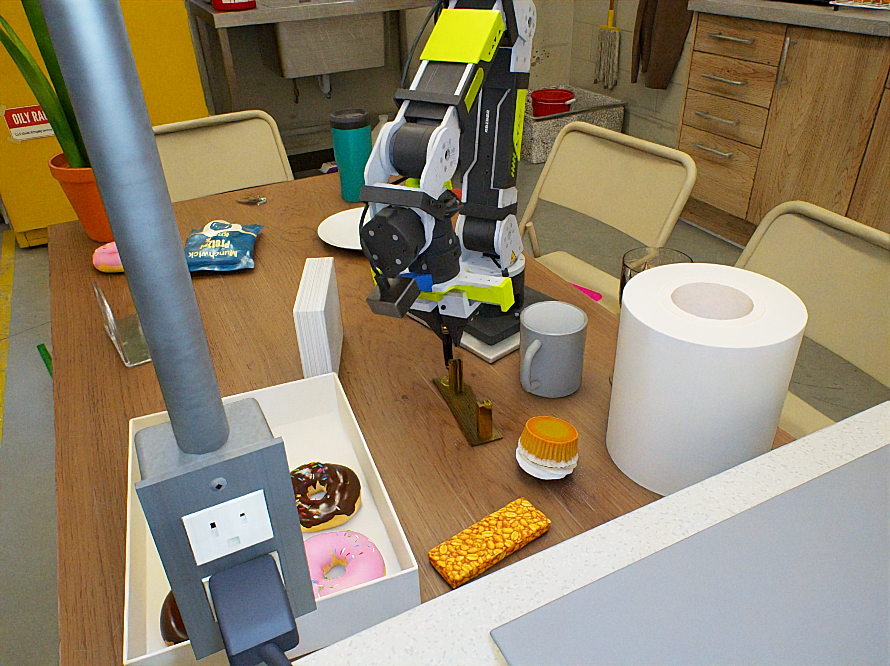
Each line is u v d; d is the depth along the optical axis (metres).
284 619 0.302
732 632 0.392
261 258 1.246
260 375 0.934
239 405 0.326
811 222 1.242
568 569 0.501
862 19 2.121
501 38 0.785
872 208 2.285
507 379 0.906
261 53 3.395
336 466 0.725
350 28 3.167
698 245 2.934
